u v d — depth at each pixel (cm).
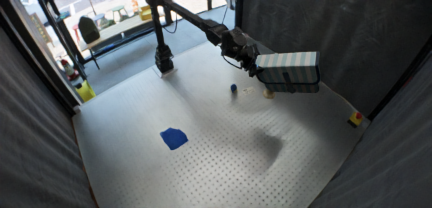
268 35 140.7
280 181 83.2
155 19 94.8
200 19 73.1
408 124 36.9
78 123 106.1
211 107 110.8
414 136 29.3
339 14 87.1
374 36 76.7
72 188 66.0
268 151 92.9
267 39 143.8
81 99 169.1
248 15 146.0
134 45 315.1
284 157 90.4
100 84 255.9
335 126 100.2
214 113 108.1
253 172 86.6
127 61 286.1
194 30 336.0
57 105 96.0
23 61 70.3
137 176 86.1
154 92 119.6
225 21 356.2
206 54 142.6
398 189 24.3
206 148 95.0
